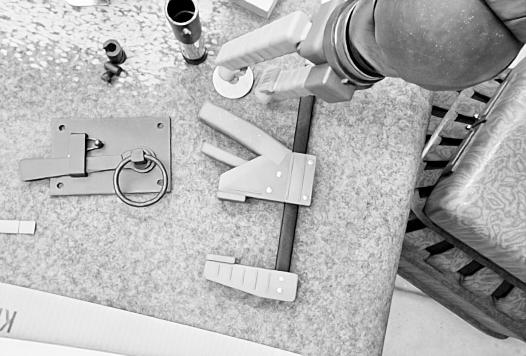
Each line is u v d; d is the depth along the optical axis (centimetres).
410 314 142.1
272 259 64.8
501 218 79.8
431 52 30.1
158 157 66.1
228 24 69.9
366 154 67.3
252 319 63.6
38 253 64.4
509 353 141.1
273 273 62.1
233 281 61.6
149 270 64.3
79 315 62.7
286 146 67.3
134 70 68.5
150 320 62.8
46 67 68.3
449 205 81.3
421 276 129.6
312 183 64.1
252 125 64.9
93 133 66.5
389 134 67.9
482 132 85.6
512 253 80.6
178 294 63.9
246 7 69.8
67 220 65.1
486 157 81.7
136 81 68.3
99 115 67.4
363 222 65.9
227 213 65.7
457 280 114.6
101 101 67.7
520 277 87.9
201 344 62.5
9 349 60.9
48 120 67.2
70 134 65.1
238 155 66.9
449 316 142.2
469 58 29.8
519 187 80.5
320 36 40.8
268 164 64.2
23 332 62.4
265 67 69.0
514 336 124.0
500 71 33.2
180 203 65.7
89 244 64.7
